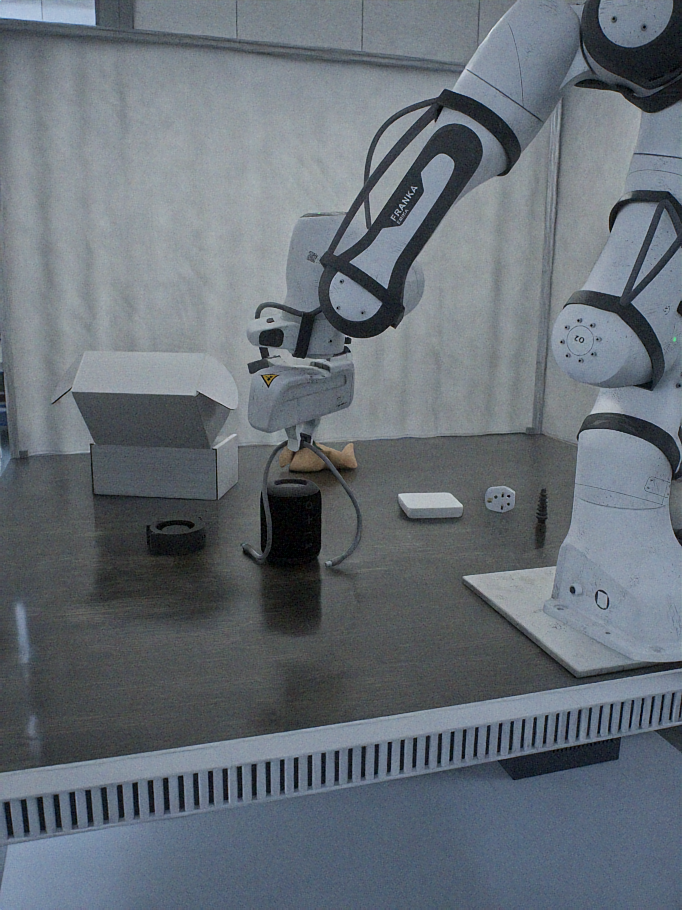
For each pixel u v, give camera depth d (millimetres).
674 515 1379
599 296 793
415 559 1139
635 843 1364
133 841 1356
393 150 854
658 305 794
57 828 619
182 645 854
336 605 969
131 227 1757
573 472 1700
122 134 1714
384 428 2050
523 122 829
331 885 1263
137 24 2203
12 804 599
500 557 1151
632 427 866
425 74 1883
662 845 1359
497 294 2063
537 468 1734
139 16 2200
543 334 2090
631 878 1280
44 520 1300
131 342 1813
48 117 1658
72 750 655
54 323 1752
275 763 659
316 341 987
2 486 1516
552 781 1543
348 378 1105
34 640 859
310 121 1829
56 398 1378
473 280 2028
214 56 1731
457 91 840
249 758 654
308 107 1821
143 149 1728
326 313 896
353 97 1846
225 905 1216
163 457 1434
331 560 1097
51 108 1655
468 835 1385
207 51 1722
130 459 1444
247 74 1757
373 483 1581
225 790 654
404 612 951
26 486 1518
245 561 1121
